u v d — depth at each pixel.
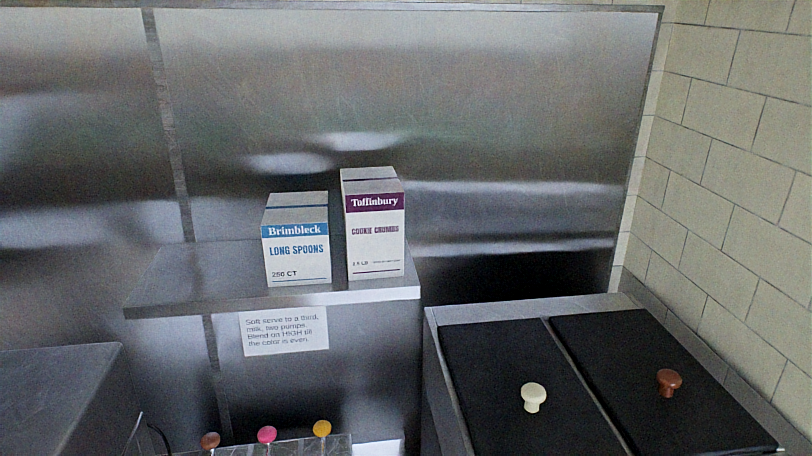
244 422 1.357
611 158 1.202
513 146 1.151
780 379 0.867
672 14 1.085
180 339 1.222
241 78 1.001
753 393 0.926
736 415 0.848
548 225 1.252
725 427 0.824
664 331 1.057
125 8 0.921
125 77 0.968
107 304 1.155
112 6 0.913
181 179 1.063
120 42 0.942
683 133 1.078
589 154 1.189
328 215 0.989
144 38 0.946
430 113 1.089
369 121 1.076
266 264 0.936
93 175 1.033
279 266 0.942
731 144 0.948
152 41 0.948
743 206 0.927
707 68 0.999
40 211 1.046
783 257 0.848
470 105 1.096
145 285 0.957
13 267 1.086
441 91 1.073
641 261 1.255
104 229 1.082
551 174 1.195
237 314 1.218
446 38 1.030
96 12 0.916
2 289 1.102
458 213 1.199
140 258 1.122
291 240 0.924
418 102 1.075
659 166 1.165
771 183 0.864
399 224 0.952
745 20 0.901
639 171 1.231
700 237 1.043
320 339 1.282
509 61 1.070
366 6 0.979
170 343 1.222
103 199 1.056
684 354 0.990
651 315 1.110
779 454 0.794
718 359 1.010
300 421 1.386
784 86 0.830
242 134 1.046
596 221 1.269
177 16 0.939
